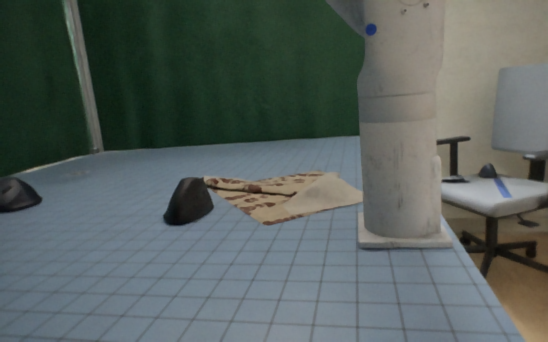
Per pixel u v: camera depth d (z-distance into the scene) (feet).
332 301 1.142
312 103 4.839
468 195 5.402
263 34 4.785
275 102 4.952
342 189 2.143
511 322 0.970
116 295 1.296
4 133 4.154
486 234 5.969
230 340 1.002
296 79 4.861
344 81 4.726
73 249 1.765
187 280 1.360
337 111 4.842
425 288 1.165
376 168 1.466
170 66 5.166
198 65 5.044
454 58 6.999
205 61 5.019
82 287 1.377
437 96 7.195
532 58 6.753
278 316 1.090
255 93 4.972
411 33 1.318
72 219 2.257
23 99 4.465
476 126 7.172
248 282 1.306
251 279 1.325
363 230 1.586
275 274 1.346
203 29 4.929
